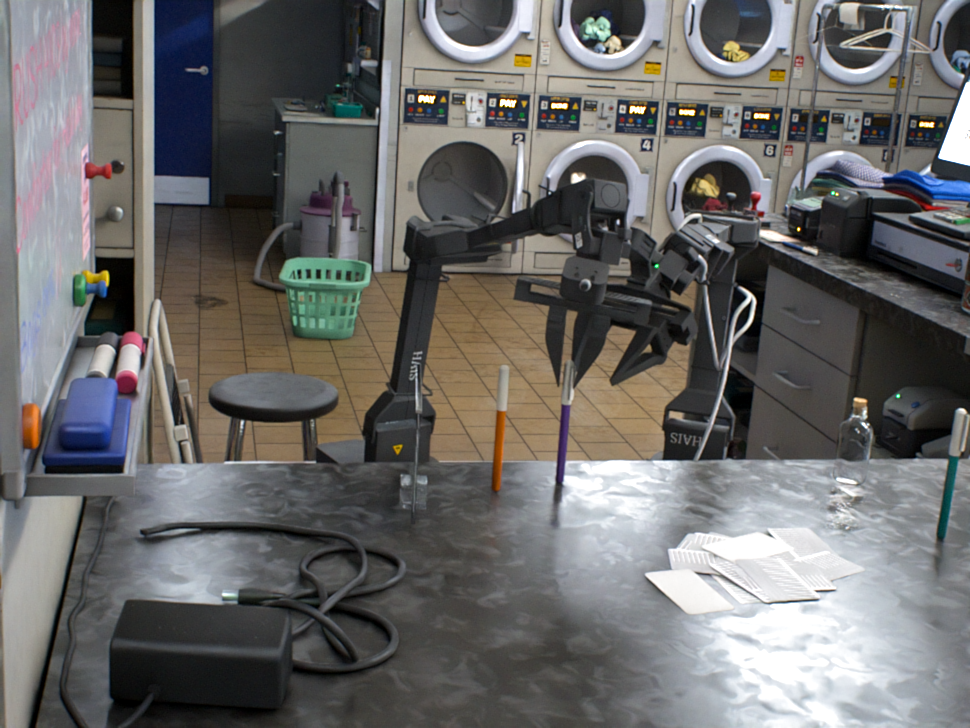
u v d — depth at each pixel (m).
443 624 1.168
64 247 1.107
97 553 1.256
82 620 1.132
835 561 1.360
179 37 9.673
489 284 7.921
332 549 1.300
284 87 9.912
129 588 1.198
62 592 1.207
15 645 0.900
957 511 1.530
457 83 7.859
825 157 8.401
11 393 0.807
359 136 7.875
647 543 1.378
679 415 5.562
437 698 1.044
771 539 1.401
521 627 1.172
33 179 0.900
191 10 9.640
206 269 7.817
